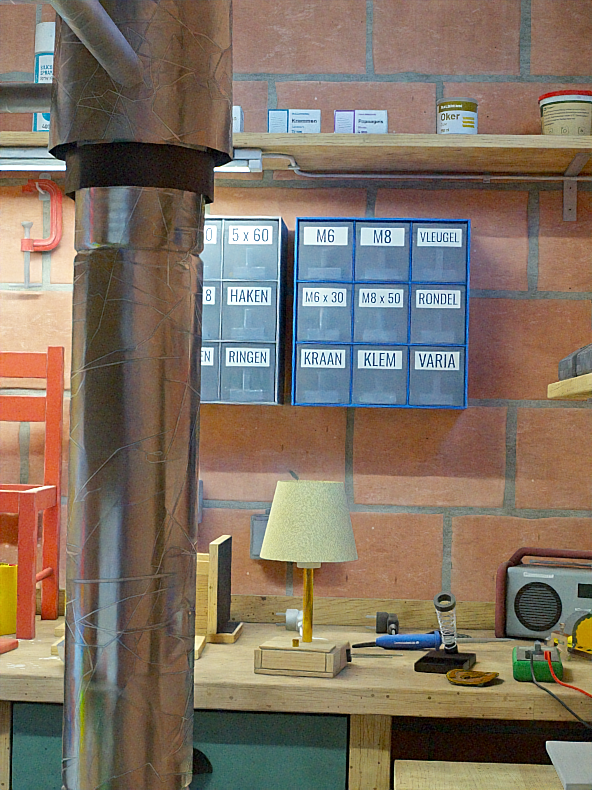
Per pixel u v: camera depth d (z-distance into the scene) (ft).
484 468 8.558
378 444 8.607
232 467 8.672
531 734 8.511
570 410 8.527
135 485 0.841
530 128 8.582
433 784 6.080
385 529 8.593
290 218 8.676
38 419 8.506
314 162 8.391
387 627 8.170
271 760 6.677
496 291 8.583
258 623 8.550
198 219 0.871
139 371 0.843
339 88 8.675
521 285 8.565
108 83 0.832
